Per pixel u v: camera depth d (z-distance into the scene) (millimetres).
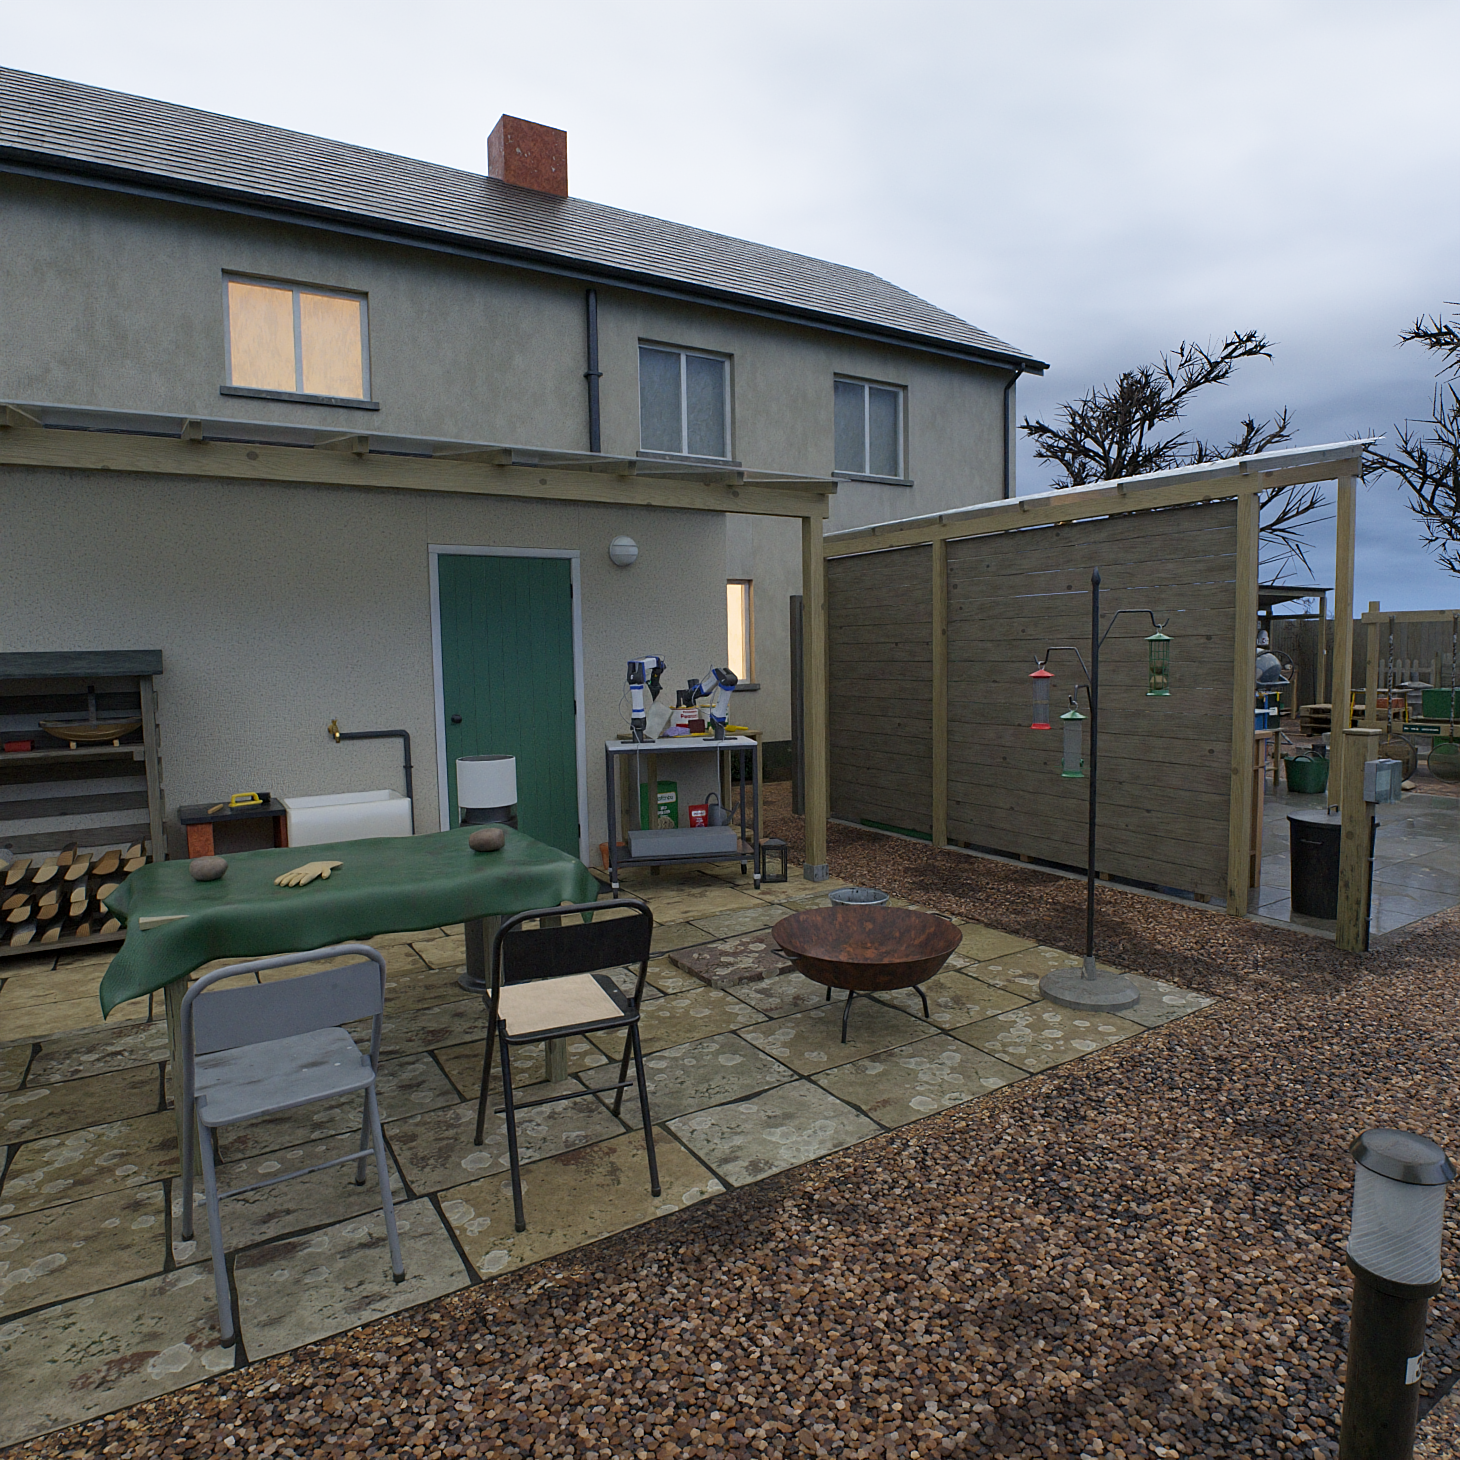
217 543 4778
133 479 4559
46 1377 1729
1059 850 5634
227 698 4850
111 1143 2612
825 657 7444
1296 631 17466
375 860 2994
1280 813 7361
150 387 7381
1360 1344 1265
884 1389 1699
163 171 7204
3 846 4360
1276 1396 1646
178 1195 2354
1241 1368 1713
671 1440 1594
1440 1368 1686
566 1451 1571
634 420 9666
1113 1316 1869
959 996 3662
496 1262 2090
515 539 5621
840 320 10541
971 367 12164
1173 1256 2051
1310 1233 2112
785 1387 1716
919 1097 2842
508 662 5654
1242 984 3701
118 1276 2032
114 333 7223
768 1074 3020
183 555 4699
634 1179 2424
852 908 3747
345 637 5143
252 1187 2044
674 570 6209
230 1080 2030
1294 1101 2733
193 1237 2178
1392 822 6888
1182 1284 1965
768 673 10761
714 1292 1979
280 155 9129
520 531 5634
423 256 8438
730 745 5269
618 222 11752
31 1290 1981
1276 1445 1543
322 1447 1578
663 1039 3312
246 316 7945
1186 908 4787
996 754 6020
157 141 8084
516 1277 2043
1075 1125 2646
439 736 5445
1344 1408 1298
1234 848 4615
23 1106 2830
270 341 8059
